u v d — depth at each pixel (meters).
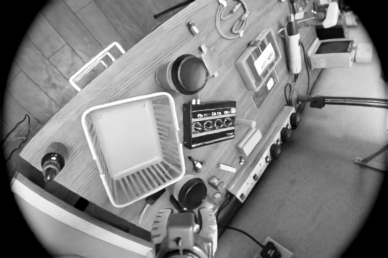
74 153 0.283
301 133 0.709
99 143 0.294
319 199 0.506
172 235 0.133
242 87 0.500
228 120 0.436
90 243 0.322
